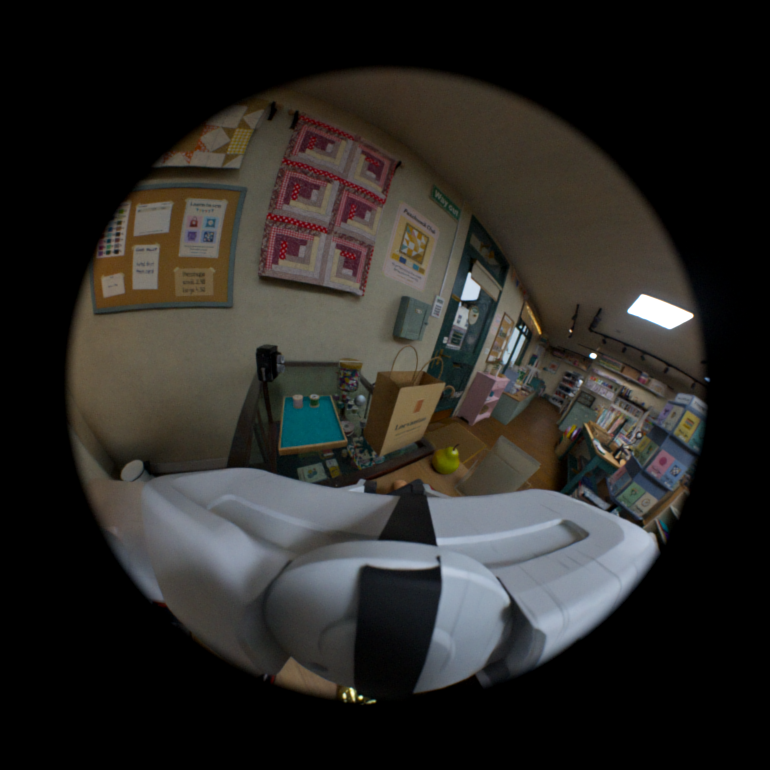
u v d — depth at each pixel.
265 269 0.557
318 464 0.744
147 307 0.323
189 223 0.288
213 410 0.733
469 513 0.055
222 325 0.601
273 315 0.726
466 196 0.813
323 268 0.690
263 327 0.725
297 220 0.510
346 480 0.319
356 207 0.589
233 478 0.059
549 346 5.403
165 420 0.555
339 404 0.888
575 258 0.840
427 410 0.424
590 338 2.377
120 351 0.286
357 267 0.765
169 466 0.619
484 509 0.056
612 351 2.144
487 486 0.295
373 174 0.512
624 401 1.883
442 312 1.341
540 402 5.064
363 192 0.554
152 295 0.322
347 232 0.645
